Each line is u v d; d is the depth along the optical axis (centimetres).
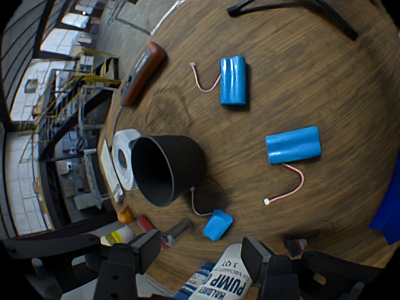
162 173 24.9
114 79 221.1
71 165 491.1
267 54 14.5
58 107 229.8
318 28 8.8
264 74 15.3
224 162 20.0
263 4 12.5
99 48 459.8
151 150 23.1
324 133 11.5
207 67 20.1
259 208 17.1
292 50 12.3
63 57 551.8
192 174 18.1
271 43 13.8
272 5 11.7
